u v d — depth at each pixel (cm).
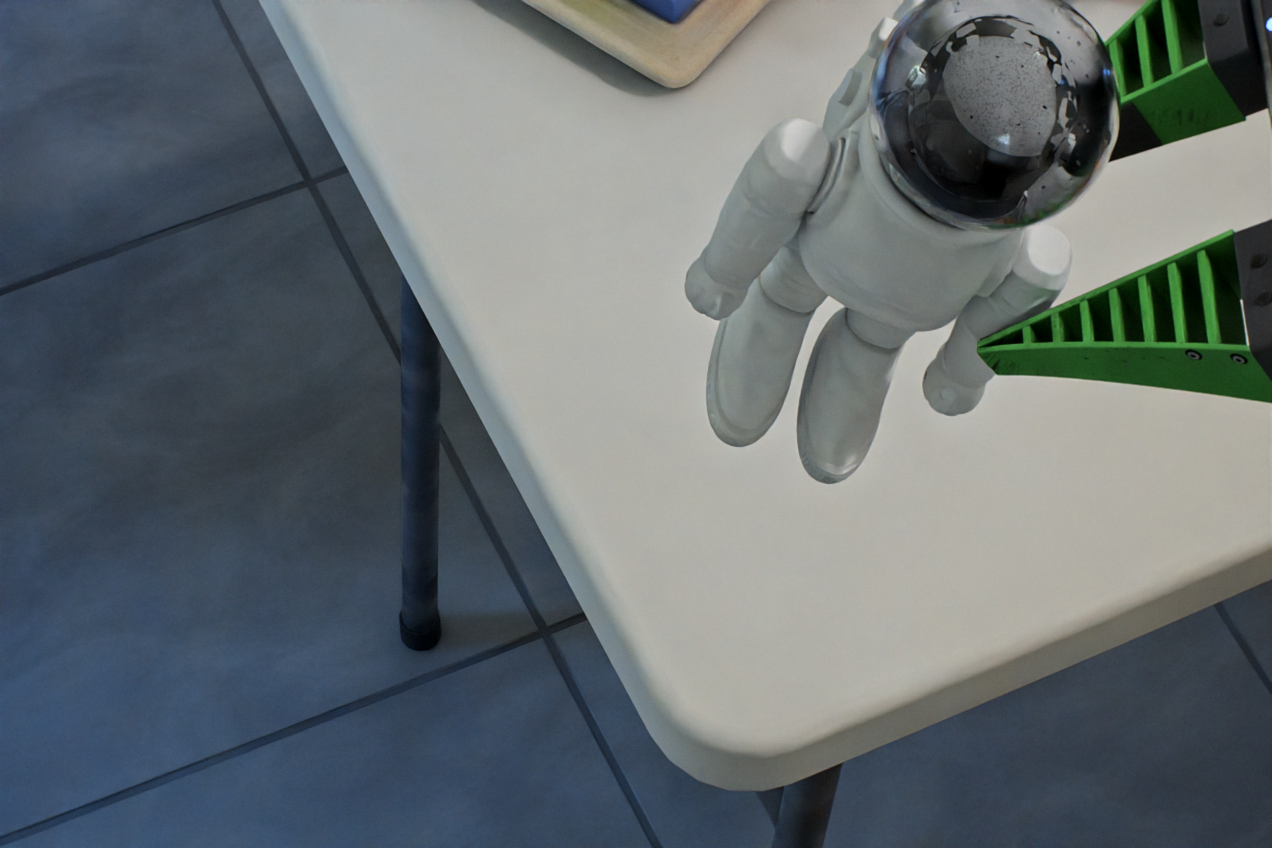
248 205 220.2
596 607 115.9
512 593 201.6
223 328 213.7
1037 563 115.8
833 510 117.1
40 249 217.5
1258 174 127.0
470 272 123.4
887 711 112.8
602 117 128.2
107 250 217.6
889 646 113.6
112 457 207.3
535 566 202.8
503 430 120.1
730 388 85.3
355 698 196.8
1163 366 79.1
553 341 121.5
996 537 116.5
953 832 191.8
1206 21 82.9
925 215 78.7
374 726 195.7
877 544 116.2
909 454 118.6
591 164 126.7
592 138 127.5
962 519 116.9
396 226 125.6
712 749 111.8
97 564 202.3
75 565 202.2
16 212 219.4
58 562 202.4
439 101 128.6
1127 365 79.9
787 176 79.9
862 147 79.4
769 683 112.7
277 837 190.9
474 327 121.9
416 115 128.1
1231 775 194.2
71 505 205.0
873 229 79.4
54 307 214.5
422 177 126.2
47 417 209.1
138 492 205.7
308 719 195.9
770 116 128.4
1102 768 194.5
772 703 112.2
